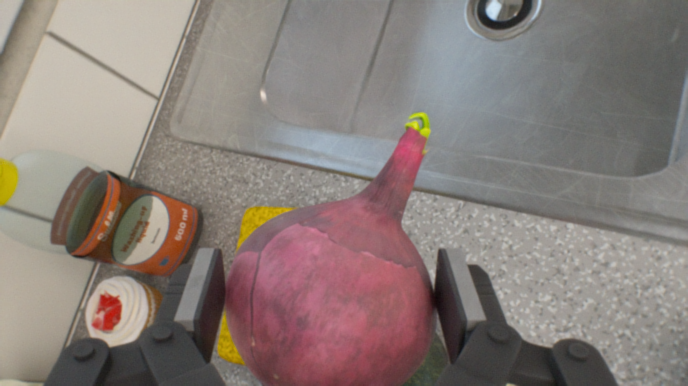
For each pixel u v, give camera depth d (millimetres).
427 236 475
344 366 178
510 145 644
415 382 402
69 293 591
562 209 434
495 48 683
